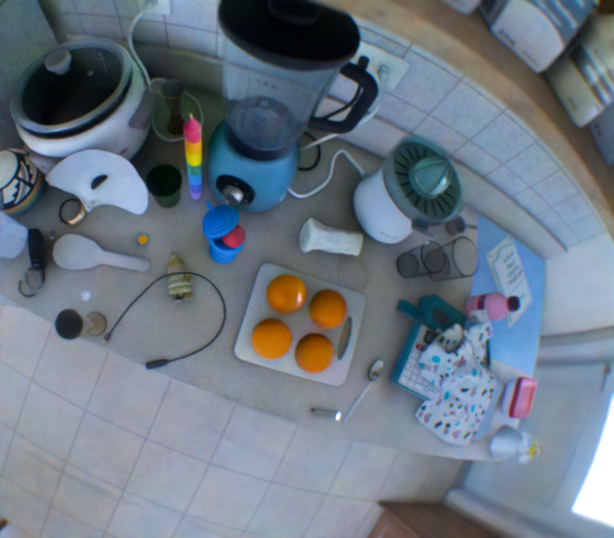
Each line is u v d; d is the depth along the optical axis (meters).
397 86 0.423
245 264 0.555
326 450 1.253
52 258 0.569
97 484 1.246
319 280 0.534
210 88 0.630
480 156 0.440
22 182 0.512
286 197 0.582
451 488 1.107
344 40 0.227
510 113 0.311
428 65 0.349
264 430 1.295
